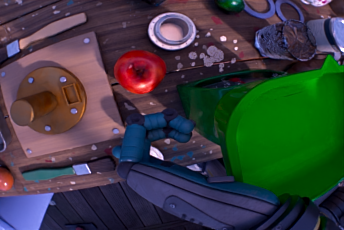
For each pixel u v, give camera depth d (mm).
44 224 1279
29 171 316
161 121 145
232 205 87
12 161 310
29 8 225
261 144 183
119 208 1336
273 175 192
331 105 187
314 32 304
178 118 145
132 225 1418
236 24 313
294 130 186
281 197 102
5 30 227
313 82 172
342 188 347
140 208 1369
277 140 186
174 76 325
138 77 263
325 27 265
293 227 67
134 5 272
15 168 316
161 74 269
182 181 102
